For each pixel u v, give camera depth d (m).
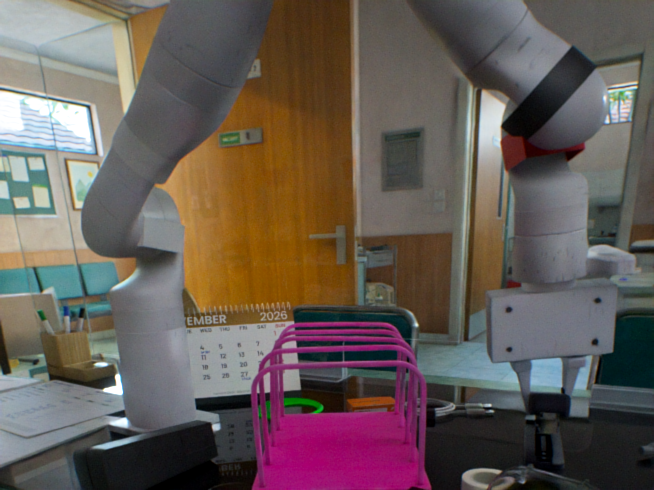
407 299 4.958
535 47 0.490
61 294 5.367
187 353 0.765
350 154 2.402
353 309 1.494
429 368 4.086
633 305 3.777
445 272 4.713
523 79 0.499
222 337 0.901
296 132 2.470
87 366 1.166
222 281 2.892
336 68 2.311
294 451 0.644
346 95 2.329
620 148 6.168
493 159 4.836
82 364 1.157
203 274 2.927
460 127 4.292
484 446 0.678
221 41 0.503
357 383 0.992
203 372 0.898
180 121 0.559
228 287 2.888
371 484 0.551
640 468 0.598
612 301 0.600
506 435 0.711
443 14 0.482
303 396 0.926
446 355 4.486
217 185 2.721
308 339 0.618
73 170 5.421
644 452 0.619
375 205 4.839
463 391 0.913
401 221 4.770
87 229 0.676
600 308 0.605
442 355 4.492
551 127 0.514
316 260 2.631
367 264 4.094
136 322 0.709
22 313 3.657
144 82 0.549
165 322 0.719
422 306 4.910
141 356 0.724
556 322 0.619
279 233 2.666
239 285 2.856
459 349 4.688
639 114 3.723
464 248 4.642
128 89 2.816
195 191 2.784
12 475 0.656
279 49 2.383
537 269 0.586
